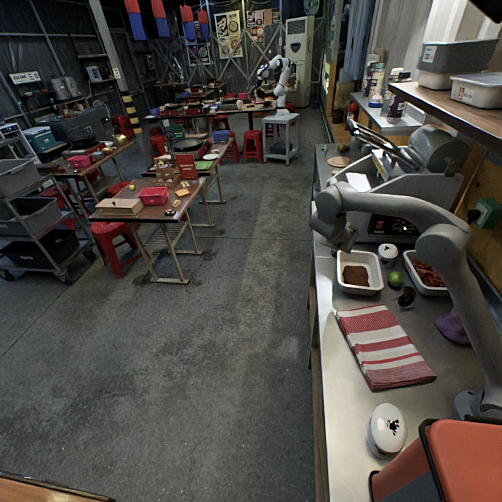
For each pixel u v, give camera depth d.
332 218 0.574
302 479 1.151
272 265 2.276
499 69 0.809
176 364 1.627
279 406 1.390
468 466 0.263
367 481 0.492
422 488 0.298
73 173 2.439
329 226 0.599
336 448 0.536
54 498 0.496
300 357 1.595
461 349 0.676
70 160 2.496
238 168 4.158
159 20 4.409
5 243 2.944
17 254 2.112
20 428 1.412
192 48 7.326
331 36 4.631
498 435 0.281
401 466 0.356
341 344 0.715
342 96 4.712
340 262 0.965
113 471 1.230
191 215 3.091
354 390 0.620
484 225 0.761
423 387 0.613
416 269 0.882
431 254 0.437
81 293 2.201
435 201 0.885
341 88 4.650
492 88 0.553
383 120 1.240
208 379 1.536
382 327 0.734
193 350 1.693
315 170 2.316
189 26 5.562
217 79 7.674
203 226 2.845
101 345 1.781
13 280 2.413
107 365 1.661
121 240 2.792
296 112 7.038
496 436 0.281
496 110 0.572
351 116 2.515
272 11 6.582
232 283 2.144
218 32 7.001
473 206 0.871
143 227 2.967
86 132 4.553
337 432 0.557
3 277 2.362
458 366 0.643
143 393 1.504
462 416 0.551
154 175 2.270
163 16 4.414
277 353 1.628
